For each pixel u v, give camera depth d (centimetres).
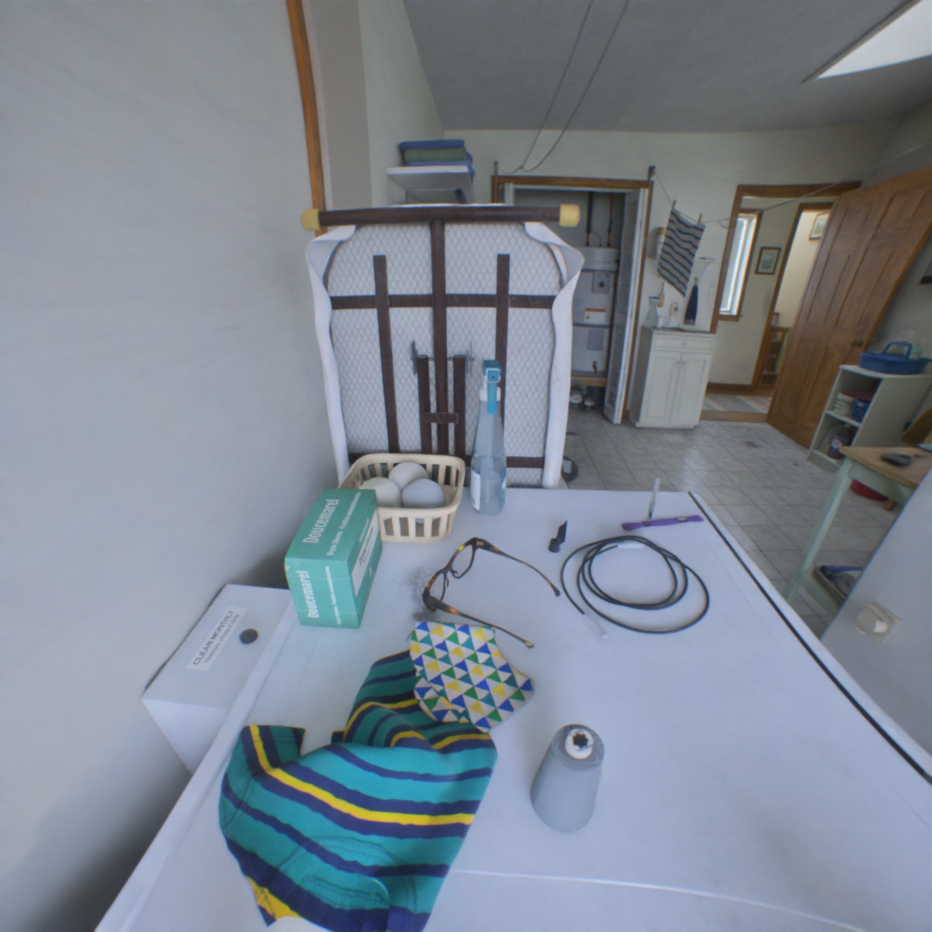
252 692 42.4
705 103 248.9
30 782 33.8
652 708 41.3
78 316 36.1
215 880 28.8
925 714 113.9
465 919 26.9
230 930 26.8
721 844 30.4
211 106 52.5
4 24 32.5
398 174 145.4
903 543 118.8
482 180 325.4
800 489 278.3
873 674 126.7
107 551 39.9
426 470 82.8
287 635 50.4
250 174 62.1
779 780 34.3
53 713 34.8
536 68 208.9
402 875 27.9
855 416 279.7
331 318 76.6
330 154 84.9
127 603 42.3
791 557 210.3
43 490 33.5
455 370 74.9
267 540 75.1
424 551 66.9
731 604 54.4
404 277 72.4
